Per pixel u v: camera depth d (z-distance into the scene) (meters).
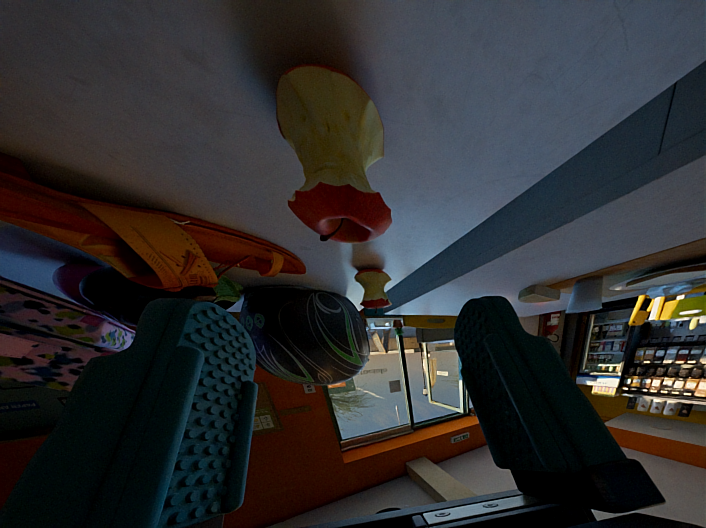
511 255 0.323
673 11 0.089
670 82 0.114
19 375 0.195
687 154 0.170
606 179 0.214
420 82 0.106
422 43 0.093
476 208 0.207
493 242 0.333
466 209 0.207
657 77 0.112
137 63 0.093
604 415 4.110
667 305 1.780
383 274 0.334
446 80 0.106
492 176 0.169
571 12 0.087
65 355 0.208
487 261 0.346
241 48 0.091
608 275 0.464
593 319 3.377
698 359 2.930
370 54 0.095
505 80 0.108
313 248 0.260
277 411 1.922
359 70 0.100
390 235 0.243
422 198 0.188
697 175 0.184
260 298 0.372
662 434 2.877
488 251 0.339
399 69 0.101
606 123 0.134
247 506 2.022
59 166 0.136
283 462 2.071
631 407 3.359
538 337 0.058
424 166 0.155
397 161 0.150
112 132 0.119
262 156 0.139
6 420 1.231
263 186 0.163
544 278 0.452
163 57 0.092
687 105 0.166
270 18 0.083
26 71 0.093
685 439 2.700
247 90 0.105
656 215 0.242
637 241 0.306
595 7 0.086
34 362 0.198
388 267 0.334
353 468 2.471
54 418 1.313
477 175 0.167
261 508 2.090
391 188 0.174
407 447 2.779
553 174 0.248
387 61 0.098
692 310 1.648
